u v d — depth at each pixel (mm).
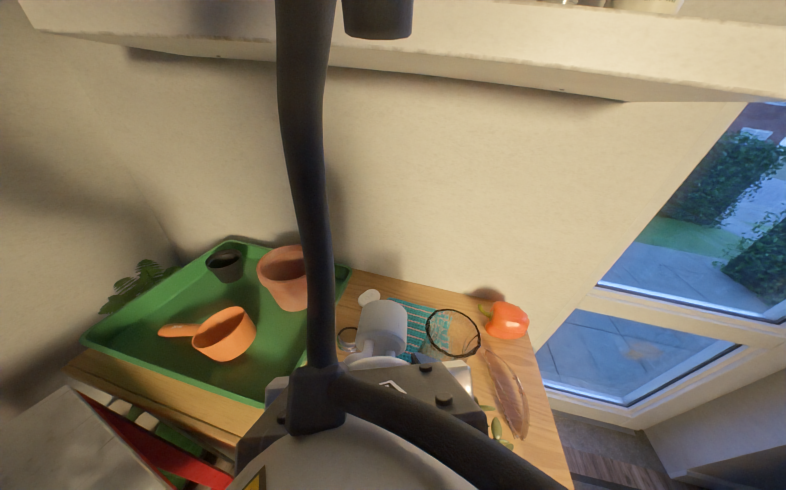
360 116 411
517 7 159
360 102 397
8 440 244
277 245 654
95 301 613
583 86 240
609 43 158
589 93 290
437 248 532
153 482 234
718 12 249
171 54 422
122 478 233
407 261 574
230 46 251
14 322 481
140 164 604
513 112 354
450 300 565
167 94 470
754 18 245
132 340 393
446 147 407
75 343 588
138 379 345
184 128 508
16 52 416
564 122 345
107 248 618
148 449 398
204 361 379
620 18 150
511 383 405
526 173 399
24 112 441
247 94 433
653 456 947
